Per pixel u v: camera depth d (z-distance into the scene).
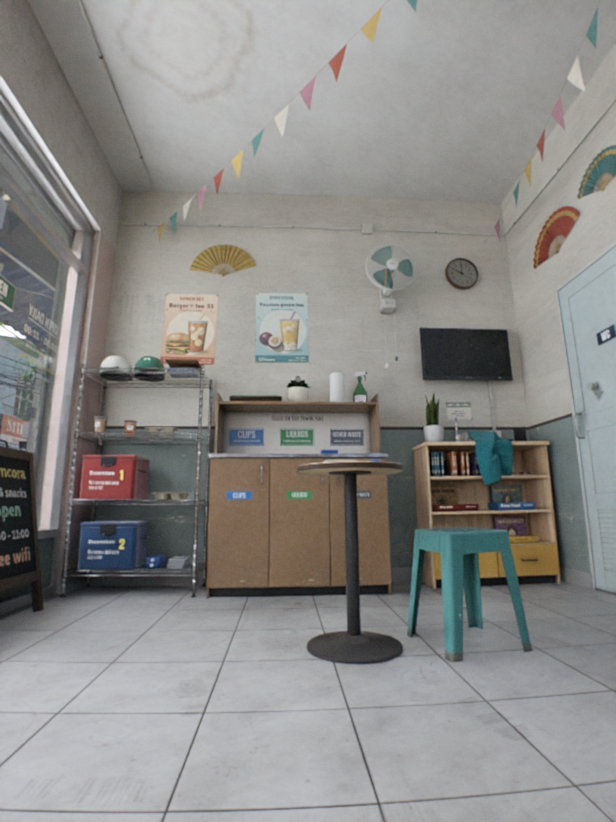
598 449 2.613
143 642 1.742
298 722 1.093
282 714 1.137
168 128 2.999
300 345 3.413
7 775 0.839
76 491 2.852
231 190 3.642
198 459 2.785
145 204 3.595
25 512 2.239
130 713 1.135
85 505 2.984
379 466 1.627
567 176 2.869
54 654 1.577
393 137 3.104
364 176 3.495
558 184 2.972
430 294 3.577
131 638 1.793
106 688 1.289
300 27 2.334
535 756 0.911
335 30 2.352
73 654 1.583
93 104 2.783
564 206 2.901
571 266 2.855
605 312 2.550
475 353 3.383
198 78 2.630
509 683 1.303
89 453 3.052
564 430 2.942
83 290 3.039
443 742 0.985
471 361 3.367
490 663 1.476
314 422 3.283
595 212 2.609
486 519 3.213
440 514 3.200
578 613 2.087
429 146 3.184
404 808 0.761
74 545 2.815
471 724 1.064
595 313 2.637
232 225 3.579
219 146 3.173
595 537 2.620
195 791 0.814
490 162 3.331
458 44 2.422
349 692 1.272
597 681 1.286
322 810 0.761
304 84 2.685
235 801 0.786
